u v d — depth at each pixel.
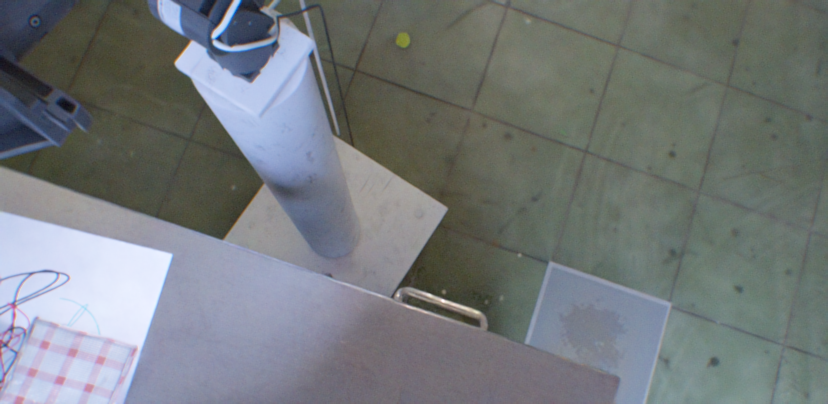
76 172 1.367
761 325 1.456
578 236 1.449
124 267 0.623
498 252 1.426
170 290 0.625
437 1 1.511
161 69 1.421
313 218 1.049
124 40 1.424
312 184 0.893
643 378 1.409
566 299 1.421
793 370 1.446
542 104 1.493
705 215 1.487
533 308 1.412
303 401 0.620
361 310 0.639
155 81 1.415
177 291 0.625
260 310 0.630
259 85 0.631
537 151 1.473
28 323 0.607
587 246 1.447
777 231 1.497
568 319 1.414
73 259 0.620
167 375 0.612
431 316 0.645
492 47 1.508
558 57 1.517
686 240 1.475
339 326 0.634
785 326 1.461
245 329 0.625
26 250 0.617
